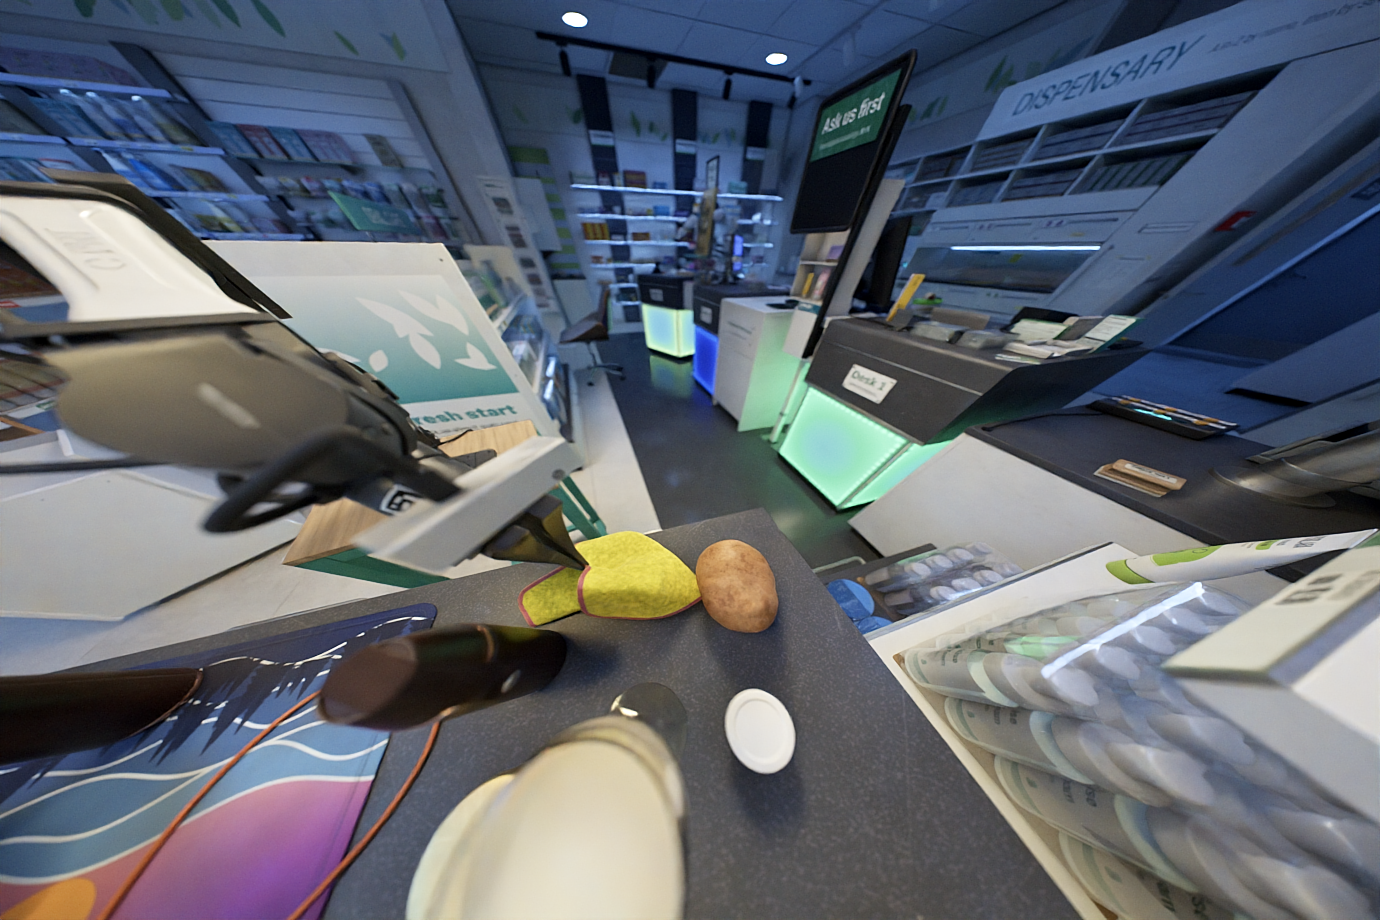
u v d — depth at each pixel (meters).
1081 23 1.903
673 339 3.108
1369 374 2.131
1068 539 0.606
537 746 0.189
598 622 0.252
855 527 1.227
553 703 0.207
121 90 1.741
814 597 0.272
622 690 0.214
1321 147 1.200
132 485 0.844
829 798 0.172
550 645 0.208
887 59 2.535
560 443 0.140
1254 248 1.497
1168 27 1.860
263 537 1.123
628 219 3.846
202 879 0.147
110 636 0.928
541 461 0.132
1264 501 0.504
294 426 0.097
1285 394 2.416
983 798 0.173
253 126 1.967
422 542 0.095
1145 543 0.512
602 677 0.220
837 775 0.180
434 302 0.793
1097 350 0.711
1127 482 0.530
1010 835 0.162
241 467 0.091
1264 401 2.506
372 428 0.119
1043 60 2.078
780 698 0.211
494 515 0.116
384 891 0.146
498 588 0.277
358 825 0.163
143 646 0.906
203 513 0.975
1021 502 0.662
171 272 0.153
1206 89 1.419
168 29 1.736
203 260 0.198
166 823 0.162
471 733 0.194
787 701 0.209
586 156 3.277
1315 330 3.194
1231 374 3.068
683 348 3.184
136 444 0.081
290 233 2.460
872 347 0.922
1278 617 0.120
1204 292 1.739
